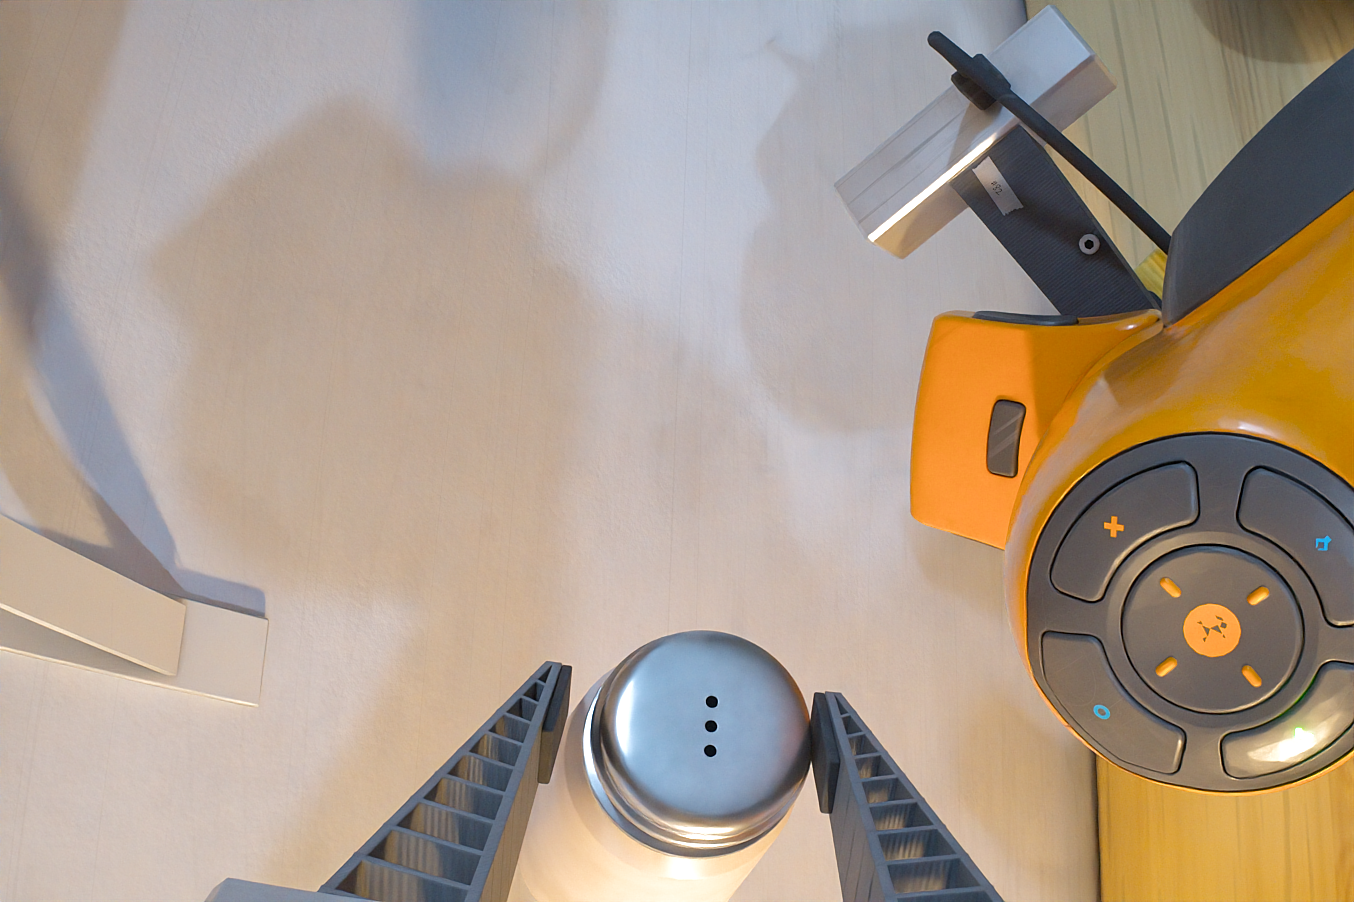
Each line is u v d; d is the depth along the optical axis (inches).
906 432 23.25
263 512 13.83
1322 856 20.49
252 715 13.15
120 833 11.78
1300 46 25.04
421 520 15.33
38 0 13.08
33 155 12.72
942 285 25.50
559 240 18.13
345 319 15.22
